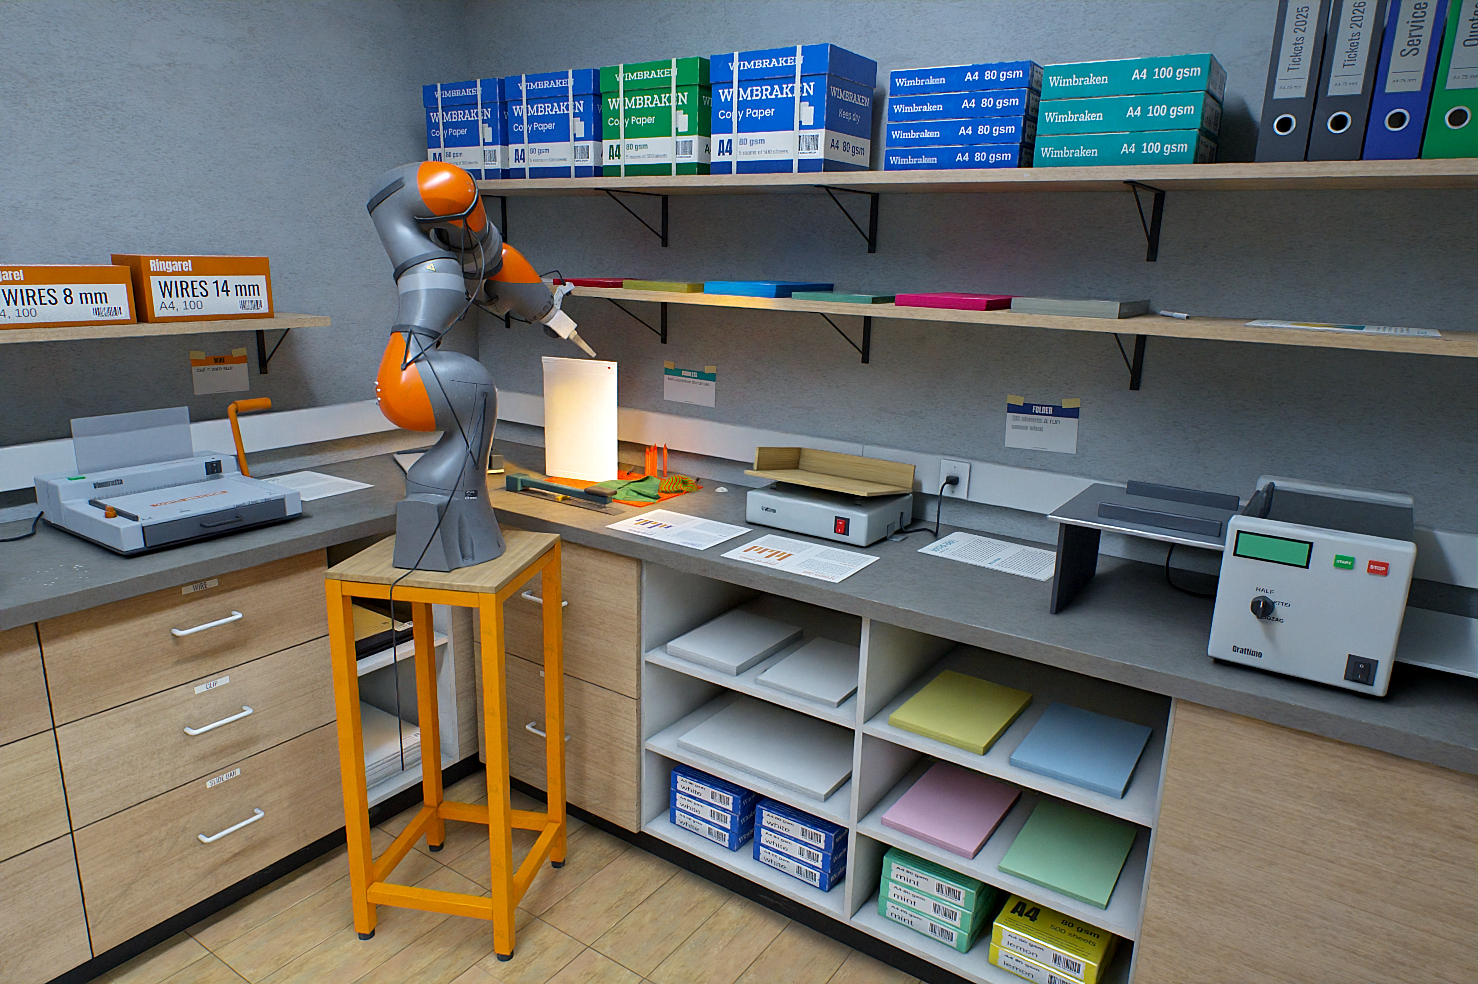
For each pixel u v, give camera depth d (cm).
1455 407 181.2
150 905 206.2
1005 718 201.8
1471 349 152.7
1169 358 207.7
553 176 259.1
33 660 179.8
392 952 215.9
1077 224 213.0
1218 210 197.0
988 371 230.9
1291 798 155.0
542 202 301.5
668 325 282.8
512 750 267.5
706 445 278.9
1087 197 210.7
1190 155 174.1
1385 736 143.6
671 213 274.4
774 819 226.9
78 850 192.1
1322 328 168.8
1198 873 165.9
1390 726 143.5
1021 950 196.3
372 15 278.6
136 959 211.6
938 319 201.8
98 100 225.0
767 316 263.0
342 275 284.1
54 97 217.7
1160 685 160.9
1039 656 172.0
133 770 198.5
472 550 204.2
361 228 286.8
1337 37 155.6
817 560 212.1
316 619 228.5
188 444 239.6
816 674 221.6
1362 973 154.1
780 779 221.2
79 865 192.7
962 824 205.5
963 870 194.8
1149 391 211.2
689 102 230.0
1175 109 174.2
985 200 223.4
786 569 205.5
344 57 273.6
